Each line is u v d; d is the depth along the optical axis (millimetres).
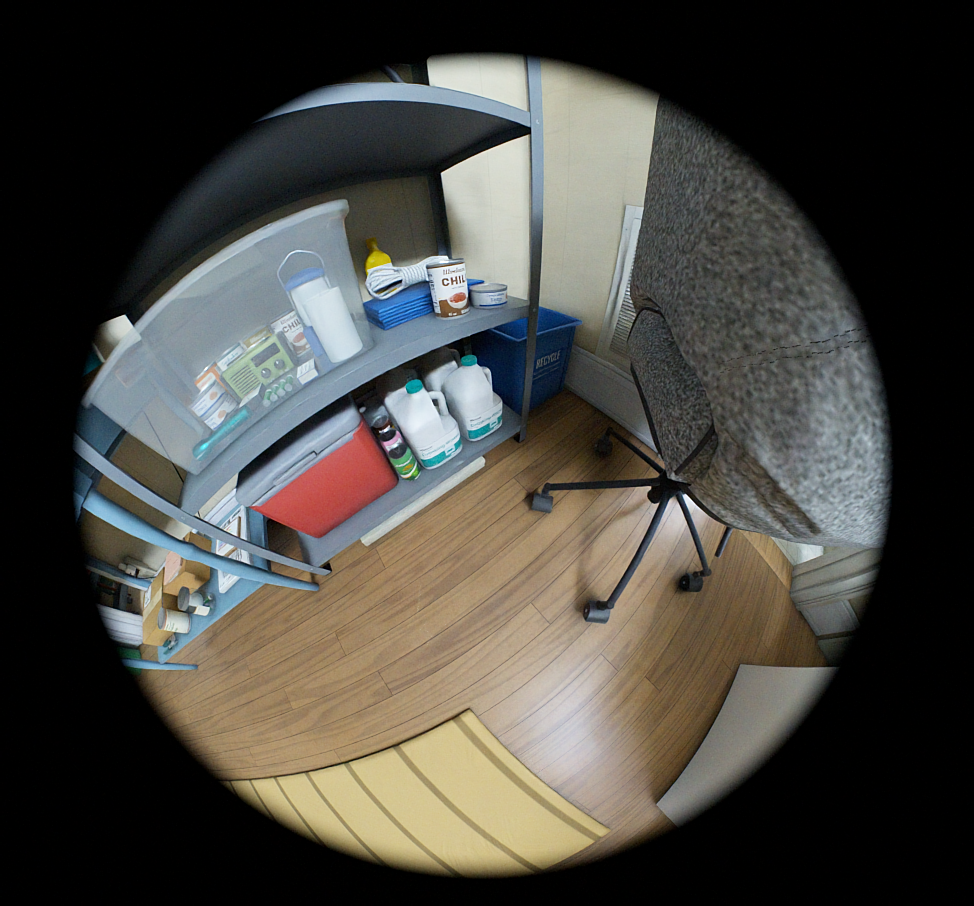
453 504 698
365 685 384
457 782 216
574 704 339
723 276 65
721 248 54
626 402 762
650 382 231
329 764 201
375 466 523
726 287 68
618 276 489
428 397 518
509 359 682
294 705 303
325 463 412
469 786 208
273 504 366
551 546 597
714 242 56
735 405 96
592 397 899
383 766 230
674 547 536
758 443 85
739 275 54
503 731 315
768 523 101
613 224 373
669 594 459
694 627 381
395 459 542
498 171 355
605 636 433
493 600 526
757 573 397
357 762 224
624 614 458
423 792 188
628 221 334
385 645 457
